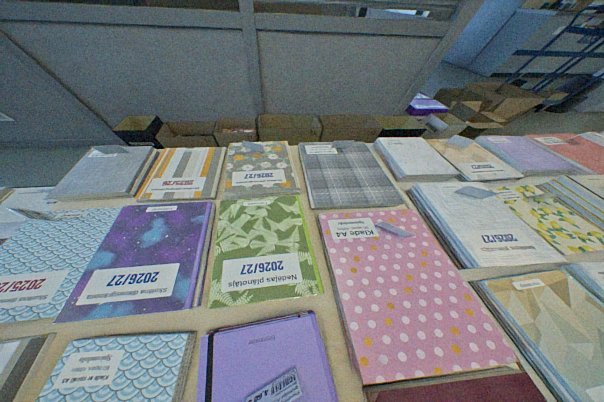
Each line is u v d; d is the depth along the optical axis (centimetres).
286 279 27.2
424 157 49.1
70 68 90.6
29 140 128.0
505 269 33.0
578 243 34.2
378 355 22.1
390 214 36.5
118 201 39.1
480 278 31.7
